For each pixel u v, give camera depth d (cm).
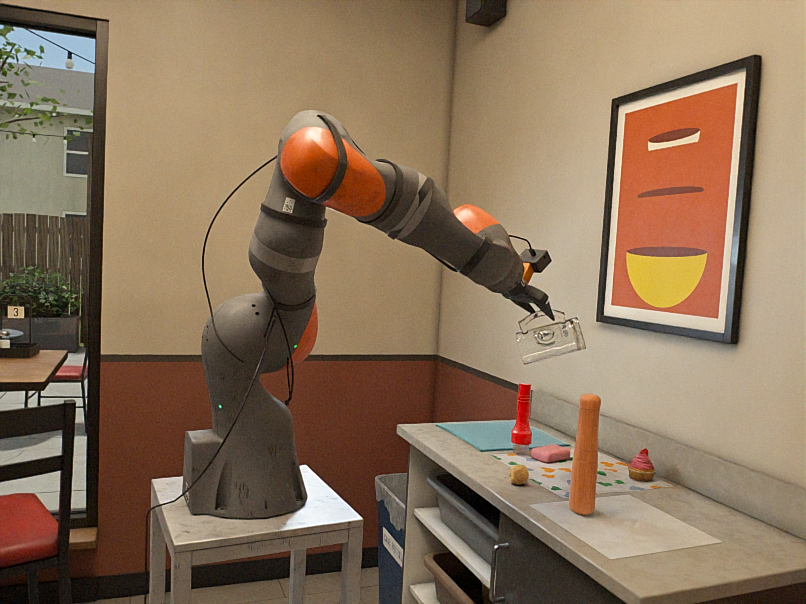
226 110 268.9
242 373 132.3
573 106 215.8
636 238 184.7
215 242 271.8
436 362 312.6
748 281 151.1
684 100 168.9
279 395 287.0
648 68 183.3
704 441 161.9
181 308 269.2
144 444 268.5
